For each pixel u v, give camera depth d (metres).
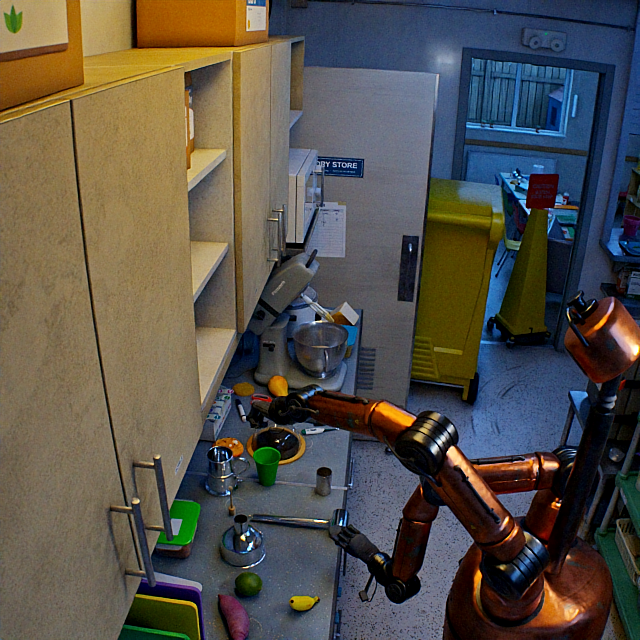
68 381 0.652
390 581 1.453
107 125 0.699
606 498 2.925
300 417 1.304
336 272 3.152
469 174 8.058
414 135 2.821
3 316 0.515
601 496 2.674
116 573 0.802
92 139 0.664
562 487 1.371
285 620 1.462
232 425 2.190
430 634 2.406
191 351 1.148
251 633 1.420
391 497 3.173
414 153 2.857
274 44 1.739
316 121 2.833
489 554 1.140
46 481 0.605
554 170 7.912
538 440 3.622
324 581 1.582
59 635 0.626
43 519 0.597
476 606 1.276
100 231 0.711
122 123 0.743
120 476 0.821
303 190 2.312
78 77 0.687
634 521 2.278
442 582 2.662
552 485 1.387
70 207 0.629
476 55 3.755
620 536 2.537
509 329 4.629
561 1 3.556
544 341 4.685
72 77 0.670
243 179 1.492
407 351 3.311
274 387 2.330
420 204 2.961
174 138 0.951
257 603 1.506
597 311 1.071
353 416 1.207
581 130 7.760
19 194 0.525
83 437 0.695
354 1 3.670
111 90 0.698
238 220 1.509
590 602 1.237
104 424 0.757
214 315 1.615
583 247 4.236
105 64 1.010
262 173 1.735
